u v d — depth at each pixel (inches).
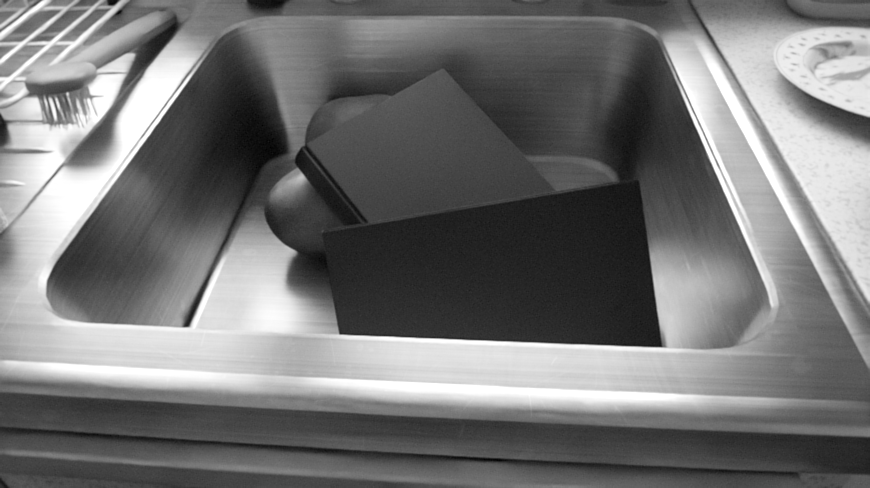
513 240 18.69
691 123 20.68
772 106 20.66
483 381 13.13
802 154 18.61
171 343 14.14
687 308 19.75
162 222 21.73
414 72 28.50
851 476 15.51
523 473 13.42
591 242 19.05
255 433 13.58
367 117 23.50
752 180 17.85
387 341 13.99
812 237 15.92
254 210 28.27
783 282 14.89
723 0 27.27
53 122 21.95
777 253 15.63
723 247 17.53
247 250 26.31
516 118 29.38
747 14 26.12
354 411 12.77
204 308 23.96
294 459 13.83
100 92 23.57
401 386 13.06
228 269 25.50
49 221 17.53
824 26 25.09
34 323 14.71
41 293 15.53
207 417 13.34
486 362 13.48
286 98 29.71
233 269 25.49
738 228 16.71
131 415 13.56
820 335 13.69
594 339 19.17
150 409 13.34
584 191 18.96
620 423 12.34
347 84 29.10
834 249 15.80
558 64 27.72
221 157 26.42
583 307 19.09
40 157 20.43
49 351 14.07
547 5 27.52
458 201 22.46
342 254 17.97
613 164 29.30
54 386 13.31
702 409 12.37
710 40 24.45
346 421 13.00
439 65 28.21
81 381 13.35
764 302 14.98
